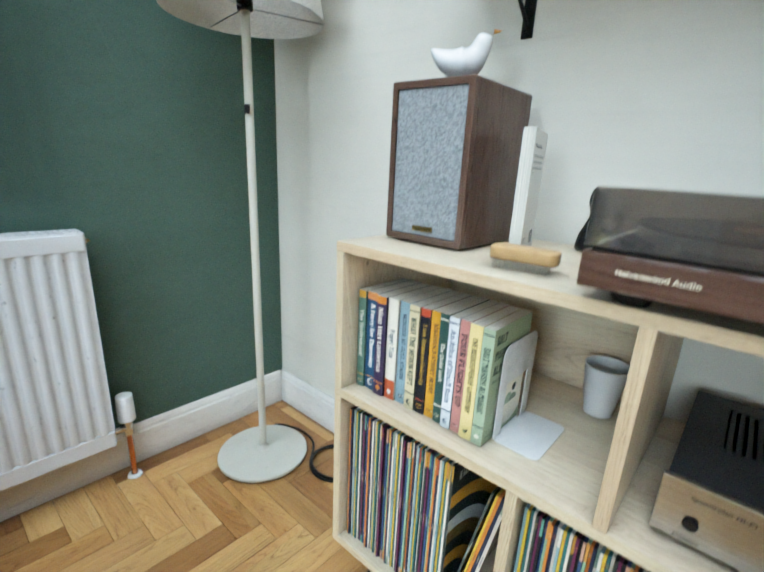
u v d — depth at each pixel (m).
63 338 1.033
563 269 0.623
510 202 0.801
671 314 0.442
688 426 0.604
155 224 1.214
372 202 1.204
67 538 1.053
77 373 1.068
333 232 1.338
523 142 0.633
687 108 0.701
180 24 1.146
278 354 1.659
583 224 0.842
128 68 1.081
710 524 0.482
